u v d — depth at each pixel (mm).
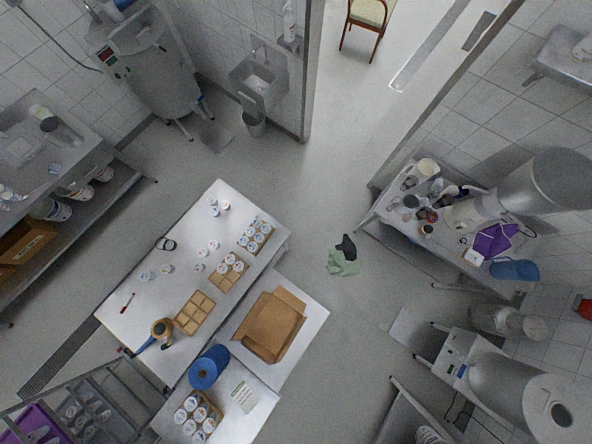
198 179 2445
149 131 2602
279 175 2458
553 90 935
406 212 1549
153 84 1833
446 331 1854
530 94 988
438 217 1500
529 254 1474
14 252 1841
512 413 1184
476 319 1980
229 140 2514
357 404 1904
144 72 1727
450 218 1493
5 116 1656
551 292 1877
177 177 2451
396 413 1677
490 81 1036
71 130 1598
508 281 1430
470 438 1719
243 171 2470
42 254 1984
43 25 1575
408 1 3141
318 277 2175
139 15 1682
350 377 1955
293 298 1270
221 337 1254
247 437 1136
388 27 3019
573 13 760
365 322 2070
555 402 1124
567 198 1029
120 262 2213
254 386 1193
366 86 2769
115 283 2161
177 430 1144
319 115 2660
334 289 2146
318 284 2158
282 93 1883
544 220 1445
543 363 1618
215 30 1920
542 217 1436
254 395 1182
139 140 2571
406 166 1641
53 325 2067
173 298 1308
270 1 1391
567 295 1761
